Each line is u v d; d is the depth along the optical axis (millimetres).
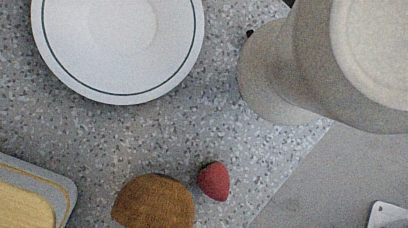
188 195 273
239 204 316
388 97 147
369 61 149
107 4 302
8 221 203
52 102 300
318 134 326
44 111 299
